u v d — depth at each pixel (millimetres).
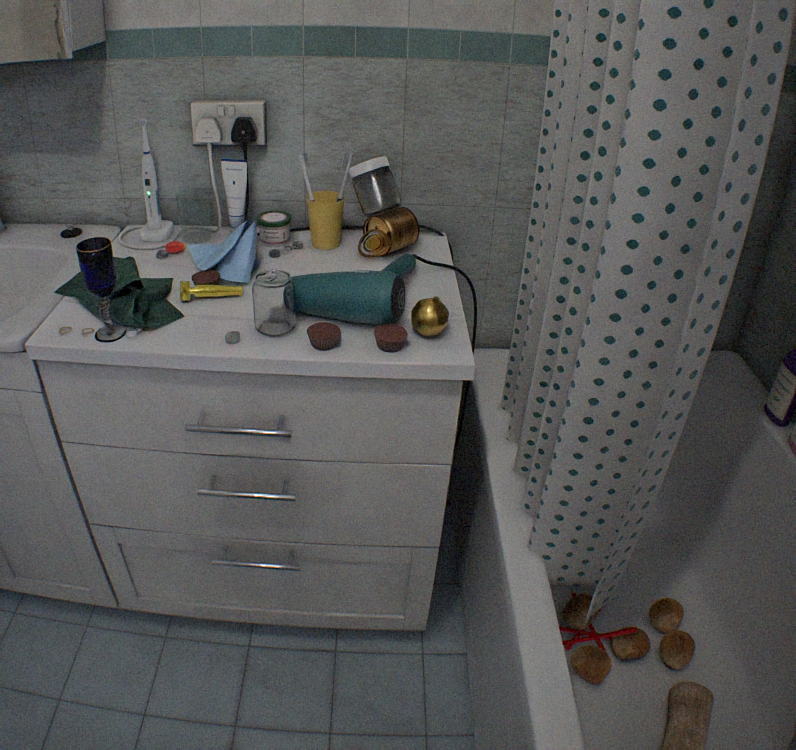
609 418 786
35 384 970
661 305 706
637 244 676
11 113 1229
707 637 1166
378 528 1096
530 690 722
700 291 629
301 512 1082
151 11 1135
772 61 531
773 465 1150
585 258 789
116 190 1307
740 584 1180
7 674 1164
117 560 1178
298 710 1168
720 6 549
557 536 898
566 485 851
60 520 1141
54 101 1217
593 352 752
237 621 1359
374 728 1136
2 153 1271
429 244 1273
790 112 1178
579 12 815
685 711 957
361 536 1108
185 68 1186
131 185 1301
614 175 662
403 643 1324
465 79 1185
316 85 1198
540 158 1017
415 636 1341
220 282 1109
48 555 1201
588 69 772
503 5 1117
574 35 832
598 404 779
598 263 710
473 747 1095
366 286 946
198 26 1148
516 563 914
